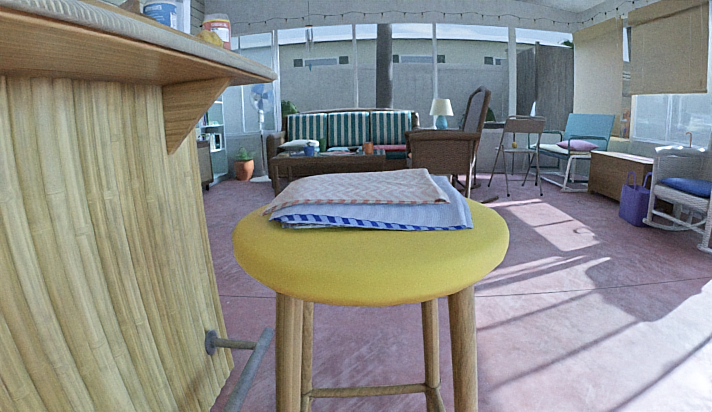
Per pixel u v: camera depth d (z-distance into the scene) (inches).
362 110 176.93
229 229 102.24
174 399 28.58
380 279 11.48
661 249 73.42
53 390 15.16
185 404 29.68
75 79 17.74
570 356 41.48
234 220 111.56
